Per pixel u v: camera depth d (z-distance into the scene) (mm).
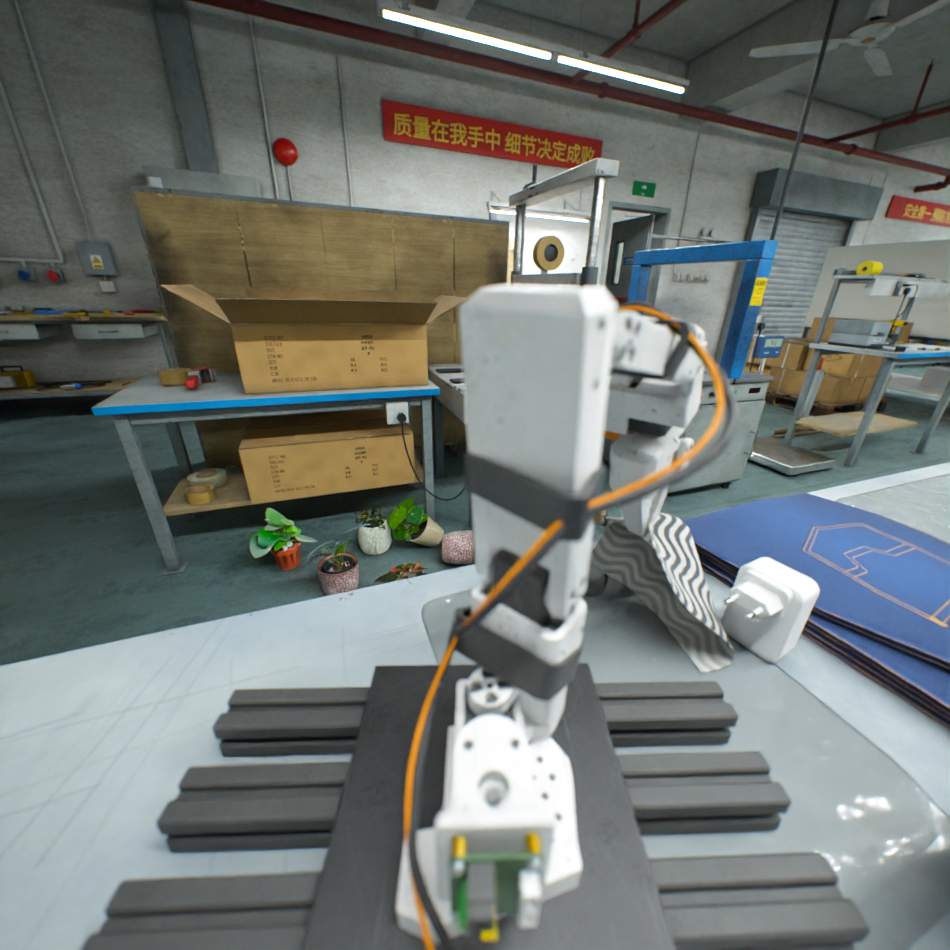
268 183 3732
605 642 380
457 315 2533
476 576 462
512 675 202
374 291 2123
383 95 3788
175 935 181
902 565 454
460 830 150
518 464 168
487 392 163
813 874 207
